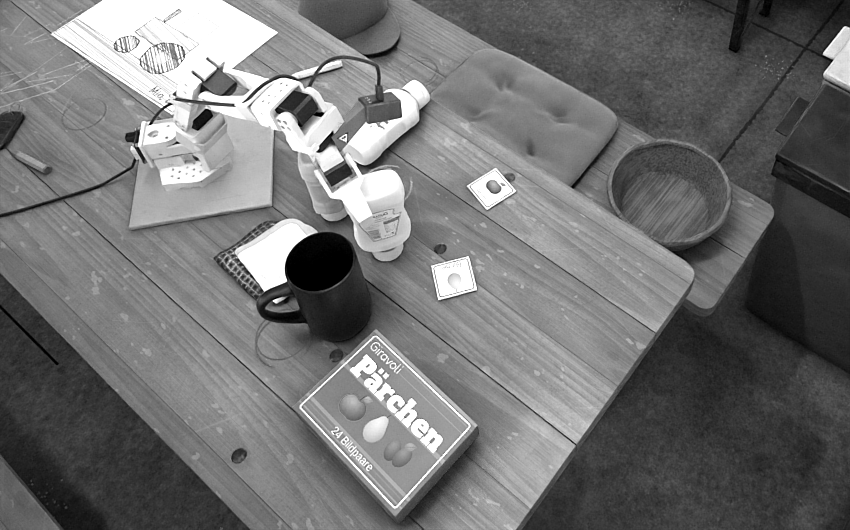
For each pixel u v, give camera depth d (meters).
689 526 1.605
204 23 1.405
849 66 1.638
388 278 1.099
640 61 2.424
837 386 1.796
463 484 0.932
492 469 0.944
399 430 0.927
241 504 0.913
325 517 0.906
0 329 1.833
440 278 1.098
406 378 0.966
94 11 1.418
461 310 1.071
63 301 1.066
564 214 1.172
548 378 1.015
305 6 1.754
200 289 1.082
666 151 1.545
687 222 1.498
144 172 1.191
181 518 1.592
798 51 2.468
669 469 1.673
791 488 1.655
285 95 0.954
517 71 1.710
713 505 1.631
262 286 1.067
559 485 1.648
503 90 1.677
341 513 0.909
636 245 1.142
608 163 1.589
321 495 0.921
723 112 2.303
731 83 2.376
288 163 1.219
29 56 1.347
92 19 1.405
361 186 1.023
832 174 1.463
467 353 1.033
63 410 1.720
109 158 1.217
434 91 1.672
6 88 1.300
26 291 1.074
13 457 1.657
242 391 0.995
